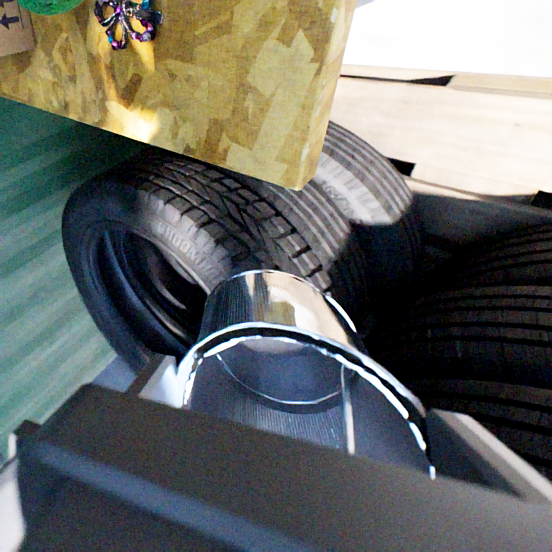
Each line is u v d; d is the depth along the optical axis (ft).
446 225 2.096
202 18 0.751
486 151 1.854
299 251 1.669
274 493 0.166
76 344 4.675
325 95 0.646
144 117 0.998
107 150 3.950
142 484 0.175
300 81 0.646
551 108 1.638
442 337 1.460
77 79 1.182
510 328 1.319
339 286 1.767
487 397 1.157
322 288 1.590
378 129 2.187
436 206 2.101
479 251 1.866
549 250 1.583
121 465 0.186
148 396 0.317
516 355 1.228
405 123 2.074
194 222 1.635
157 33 0.857
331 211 1.970
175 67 0.852
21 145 3.124
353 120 2.274
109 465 0.186
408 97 2.021
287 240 1.644
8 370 3.903
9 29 1.221
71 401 0.247
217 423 0.217
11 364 3.921
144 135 1.025
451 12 2.073
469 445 0.257
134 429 0.214
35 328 4.049
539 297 1.387
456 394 1.225
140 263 3.089
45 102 1.406
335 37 0.588
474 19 2.014
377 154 2.139
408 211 2.000
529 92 1.736
